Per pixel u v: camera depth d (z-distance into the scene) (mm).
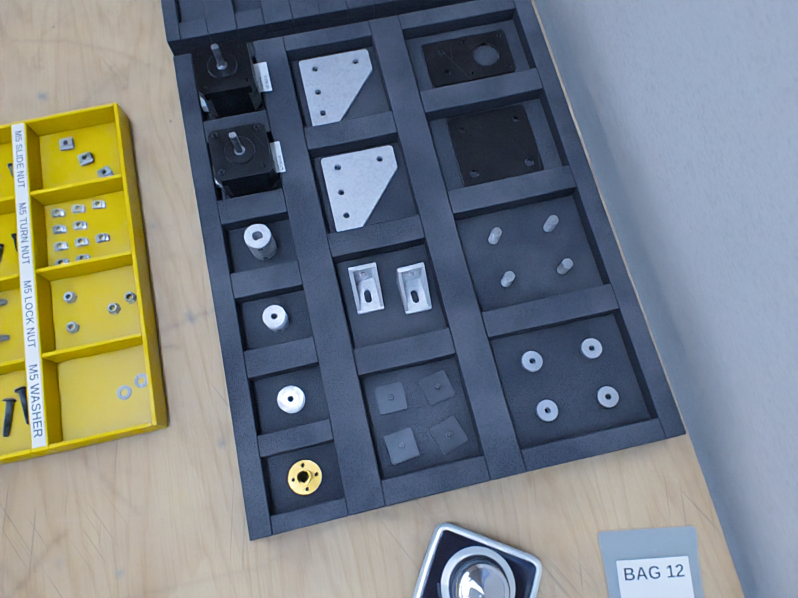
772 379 371
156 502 429
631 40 445
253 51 498
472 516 429
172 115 515
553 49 583
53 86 522
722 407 432
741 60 337
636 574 417
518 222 475
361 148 491
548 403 428
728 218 380
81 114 491
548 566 420
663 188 445
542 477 437
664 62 410
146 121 513
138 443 440
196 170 468
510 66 511
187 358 458
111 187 483
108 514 426
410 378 439
